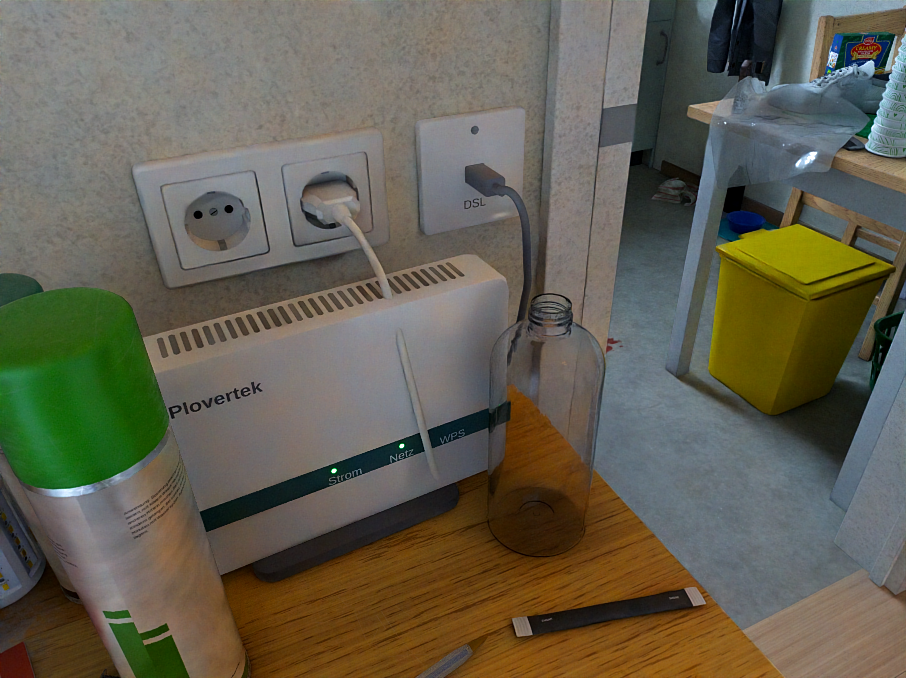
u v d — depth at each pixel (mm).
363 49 411
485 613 390
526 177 506
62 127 365
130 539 261
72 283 408
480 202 489
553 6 443
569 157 496
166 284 424
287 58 396
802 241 1771
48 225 387
